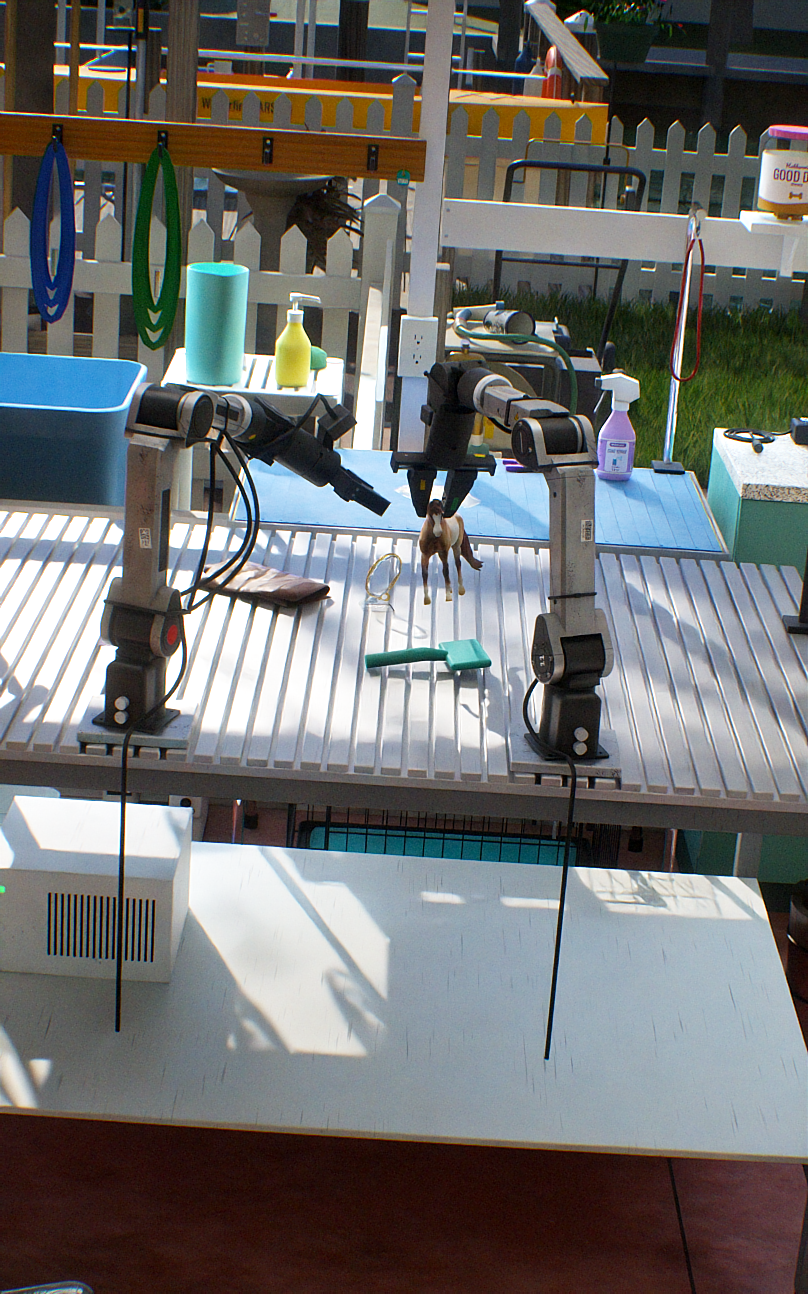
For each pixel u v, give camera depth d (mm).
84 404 5290
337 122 10081
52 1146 3642
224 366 4817
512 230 4571
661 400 8628
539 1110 3399
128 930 3661
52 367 5270
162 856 3714
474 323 6364
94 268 6617
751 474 4361
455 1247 3459
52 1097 3332
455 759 3153
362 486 3318
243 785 3098
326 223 9970
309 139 4511
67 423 4819
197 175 13281
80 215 12223
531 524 4225
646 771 3129
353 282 6638
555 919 4015
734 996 3786
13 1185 3528
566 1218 3555
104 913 3652
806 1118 3427
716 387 9045
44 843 3727
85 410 4810
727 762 3180
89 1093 3350
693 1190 3655
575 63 11685
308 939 3875
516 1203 3586
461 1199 3586
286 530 4121
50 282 4570
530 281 11266
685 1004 3748
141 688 3074
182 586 3742
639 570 4048
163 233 6626
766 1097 3479
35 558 3827
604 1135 3344
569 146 10142
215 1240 3431
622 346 9544
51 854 3690
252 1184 3583
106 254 6643
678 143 10125
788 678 3528
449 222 4565
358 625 3620
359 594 3768
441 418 3320
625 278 10314
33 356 5264
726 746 3238
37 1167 3581
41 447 4840
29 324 6850
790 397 8925
